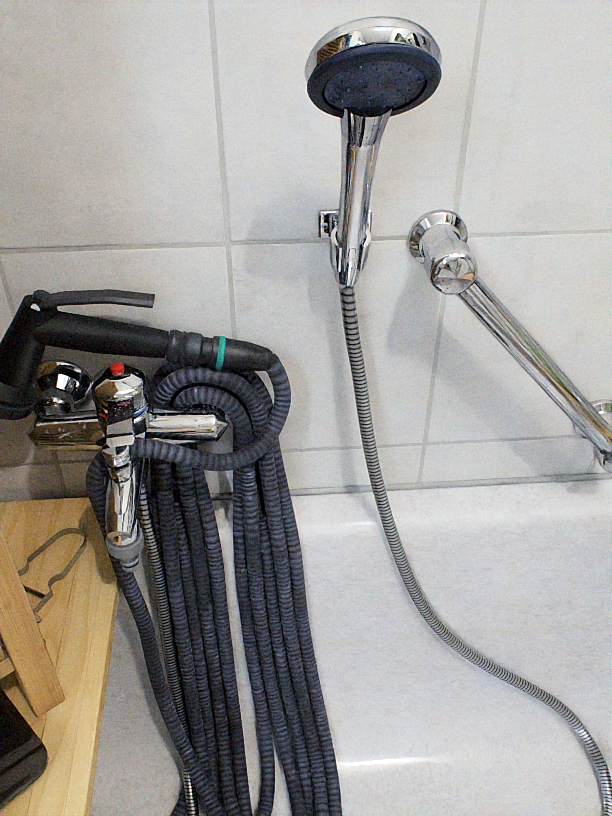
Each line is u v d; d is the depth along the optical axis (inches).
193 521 31.17
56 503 32.88
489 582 34.94
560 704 37.68
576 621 36.55
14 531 31.62
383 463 33.72
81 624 28.05
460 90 23.75
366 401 29.13
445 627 35.69
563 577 35.10
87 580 29.63
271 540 31.72
